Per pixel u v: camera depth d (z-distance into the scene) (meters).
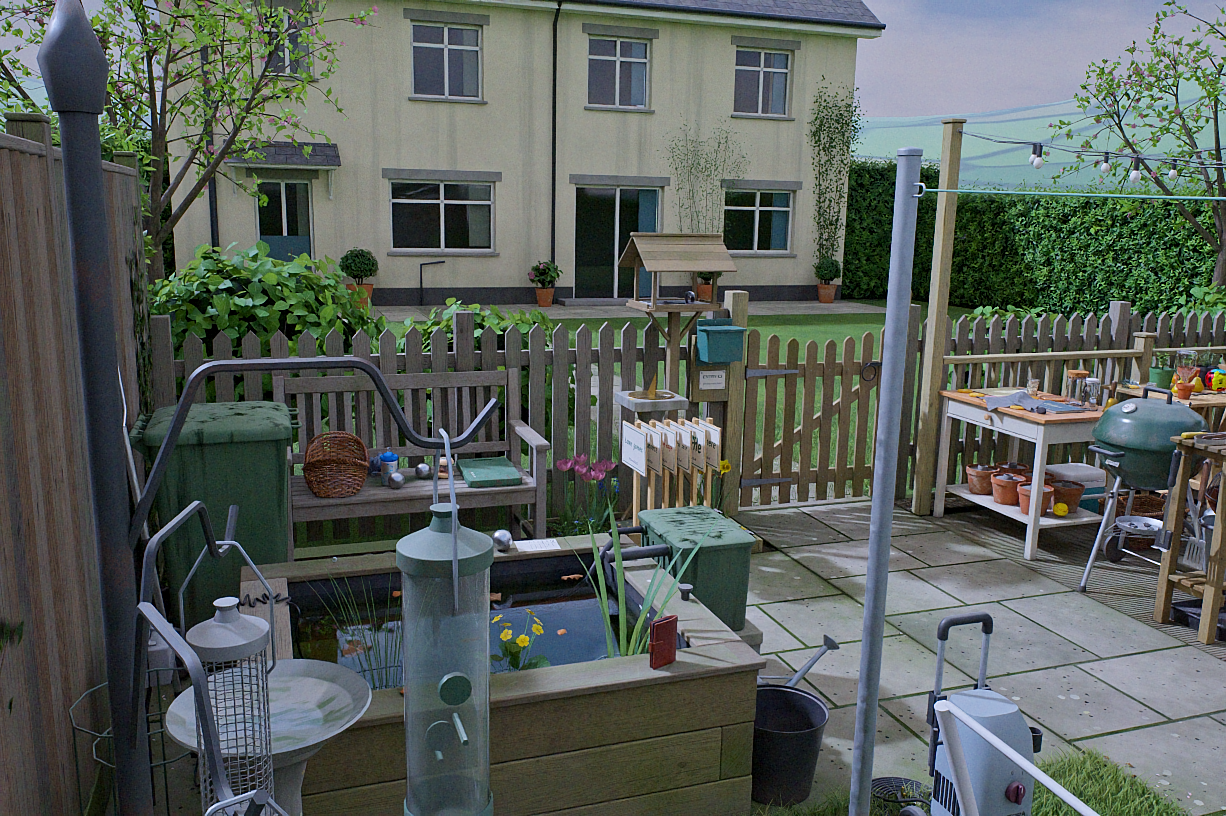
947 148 5.245
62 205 2.591
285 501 3.548
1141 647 3.949
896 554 4.976
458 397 4.935
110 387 0.638
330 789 2.322
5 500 1.891
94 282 0.622
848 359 5.596
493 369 4.983
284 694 2.142
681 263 4.768
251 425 3.437
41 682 2.131
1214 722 3.370
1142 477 4.372
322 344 5.398
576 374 5.136
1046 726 3.323
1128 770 3.065
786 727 3.028
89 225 0.615
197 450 3.382
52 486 2.333
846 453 5.714
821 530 5.330
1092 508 5.521
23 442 2.057
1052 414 4.893
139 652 0.641
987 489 5.411
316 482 4.449
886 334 2.167
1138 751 3.176
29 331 2.172
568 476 5.254
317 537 4.857
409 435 0.713
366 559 3.335
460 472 4.668
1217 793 2.951
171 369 4.476
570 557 3.492
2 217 1.974
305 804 2.308
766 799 2.844
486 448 4.918
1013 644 3.954
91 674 2.666
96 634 2.801
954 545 5.129
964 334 5.884
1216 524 3.918
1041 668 3.750
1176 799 2.917
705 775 2.664
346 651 2.802
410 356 4.834
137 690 0.658
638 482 4.572
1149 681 3.660
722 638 2.772
